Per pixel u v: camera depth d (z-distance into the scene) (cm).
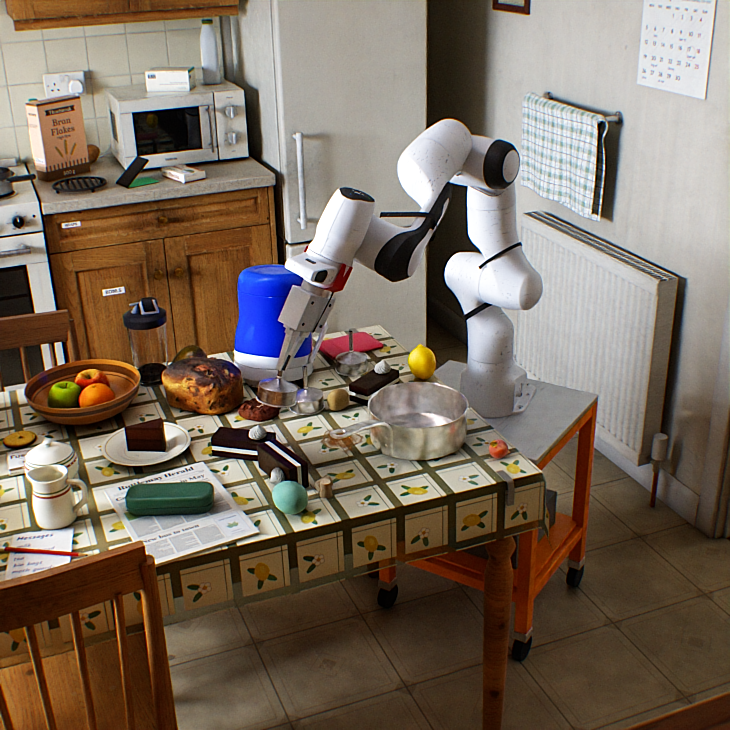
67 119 341.0
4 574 164.0
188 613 269.3
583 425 253.2
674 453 304.7
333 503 181.2
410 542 182.9
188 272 348.5
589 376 324.7
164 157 349.7
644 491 318.1
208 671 248.4
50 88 360.0
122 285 341.5
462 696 238.0
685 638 254.1
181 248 343.9
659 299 283.3
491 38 362.7
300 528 173.8
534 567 237.9
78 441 204.9
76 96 342.0
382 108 347.5
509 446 197.8
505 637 207.3
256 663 250.6
